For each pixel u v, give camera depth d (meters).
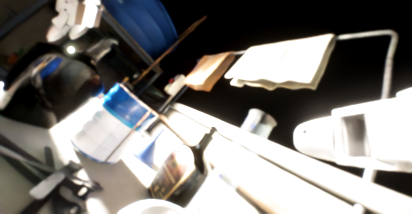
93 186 0.181
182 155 0.297
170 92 0.974
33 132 0.186
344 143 0.054
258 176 0.353
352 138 0.055
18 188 0.110
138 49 1.495
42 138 0.191
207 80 0.745
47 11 1.745
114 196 0.205
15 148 0.127
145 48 1.716
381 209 0.178
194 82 0.749
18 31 1.594
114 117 0.257
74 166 0.182
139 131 0.301
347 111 0.055
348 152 0.053
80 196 0.157
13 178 0.114
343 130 0.056
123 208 0.196
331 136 0.059
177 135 0.705
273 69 0.425
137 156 0.403
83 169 0.205
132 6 1.452
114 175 0.253
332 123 0.061
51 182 0.115
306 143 0.073
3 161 0.118
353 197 0.210
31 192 0.086
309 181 0.281
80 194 0.162
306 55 0.389
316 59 0.361
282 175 0.322
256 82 0.490
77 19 0.173
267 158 0.357
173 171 0.278
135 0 1.450
